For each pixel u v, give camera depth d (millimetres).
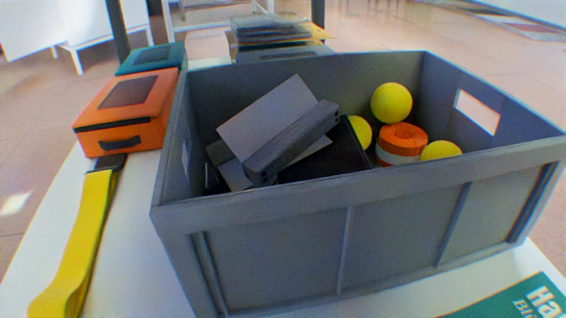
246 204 210
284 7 3125
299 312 313
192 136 405
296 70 464
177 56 835
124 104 582
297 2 3422
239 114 387
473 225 298
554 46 1974
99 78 1588
